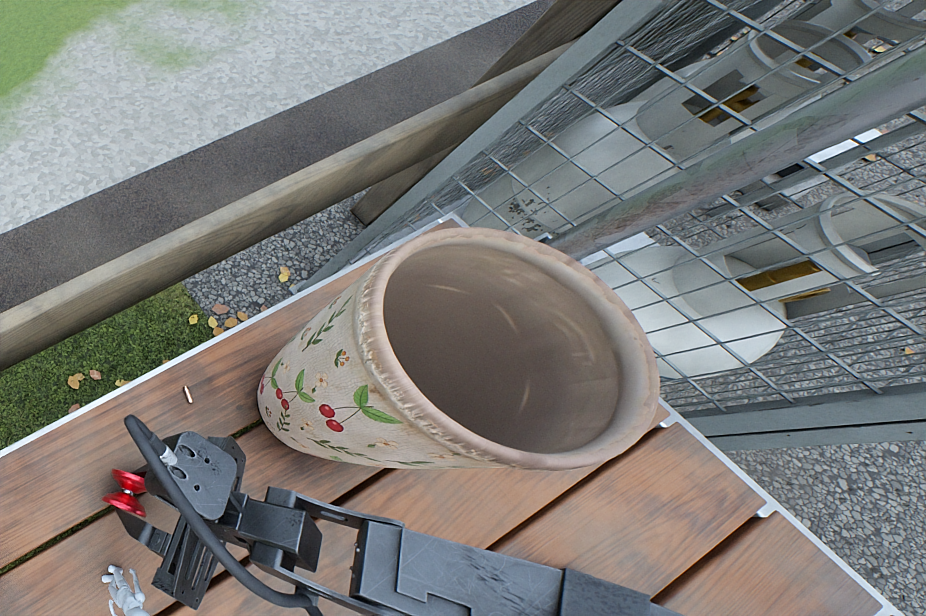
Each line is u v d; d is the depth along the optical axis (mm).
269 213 584
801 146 279
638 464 372
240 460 273
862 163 1185
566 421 219
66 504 365
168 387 402
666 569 342
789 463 894
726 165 308
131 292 590
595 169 683
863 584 337
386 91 1316
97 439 385
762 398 946
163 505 363
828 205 447
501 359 267
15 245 1121
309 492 366
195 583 232
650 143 455
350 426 249
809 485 878
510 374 261
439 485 366
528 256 227
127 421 156
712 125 631
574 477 368
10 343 534
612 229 376
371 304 213
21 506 365
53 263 1099
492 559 137
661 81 766
